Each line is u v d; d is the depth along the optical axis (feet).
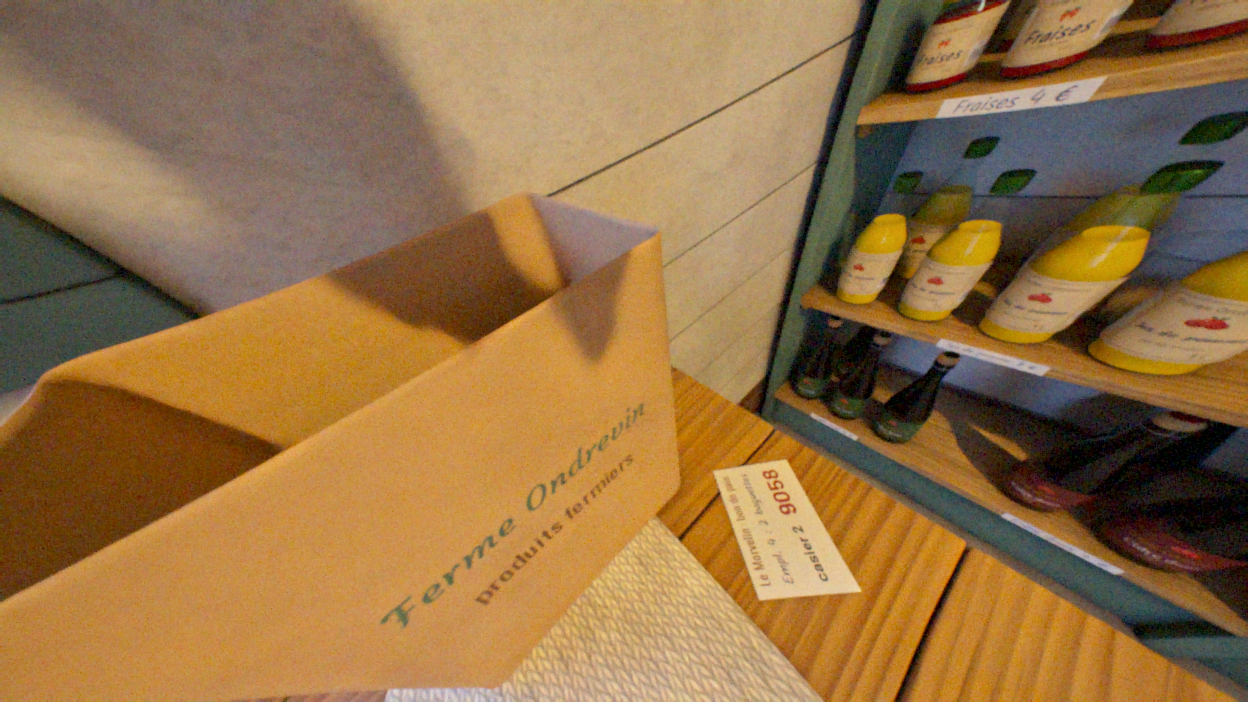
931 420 3.333
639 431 0.686
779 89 1.769
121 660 0.296
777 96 1.784
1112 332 1.986
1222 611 2.358
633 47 1.188
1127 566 2.506
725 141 1.684
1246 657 2.405
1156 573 2.476
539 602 0.748
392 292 0.645
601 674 0.785
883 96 2.048
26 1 0.621
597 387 0.522
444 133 0.954
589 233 0.607
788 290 3.171
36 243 0.677
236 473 0.561
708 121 1.553
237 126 0.753
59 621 0.265
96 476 0.419
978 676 0.710
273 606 0.352
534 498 0.552
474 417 0.394
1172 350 1.857
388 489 0.367
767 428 1.130
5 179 0.665
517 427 0.448
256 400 0.602
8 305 0.693
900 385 3.647
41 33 0.633
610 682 0.774
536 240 0.783
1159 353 1.884
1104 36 1.605
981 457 3.044
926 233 2.549
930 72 1.849
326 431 0.301
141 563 0.273
